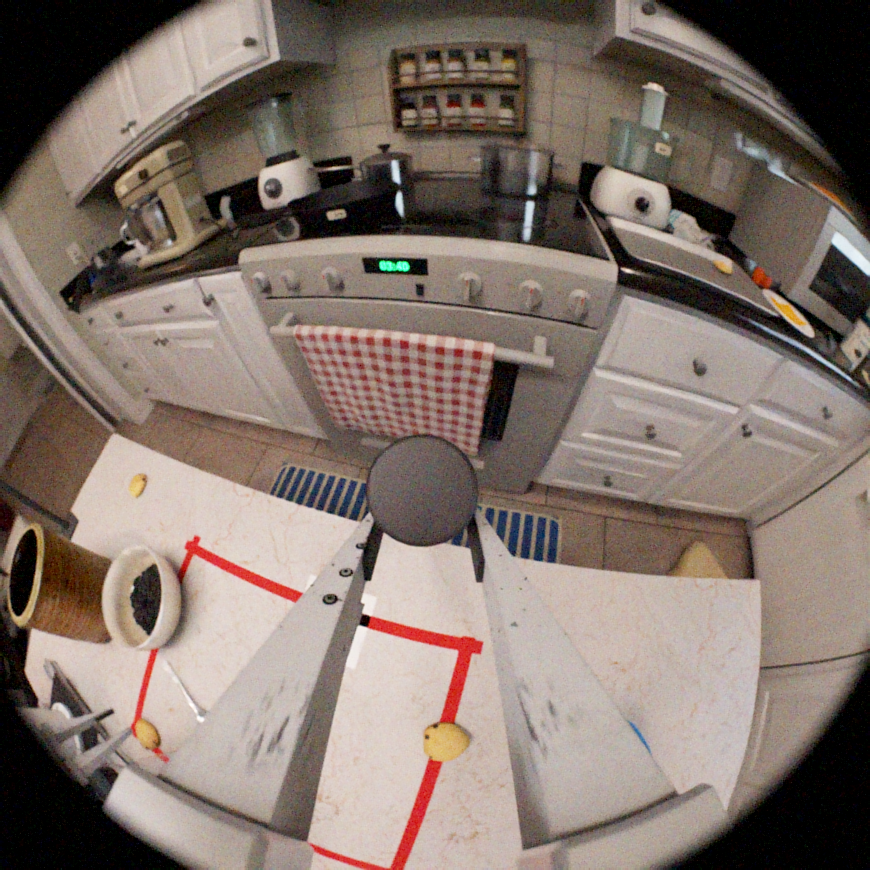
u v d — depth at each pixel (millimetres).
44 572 187
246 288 638
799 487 635
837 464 454
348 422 856
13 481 1331
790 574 567
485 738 246
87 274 762
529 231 460
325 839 158
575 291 441
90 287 829
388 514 80
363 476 1247
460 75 483
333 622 55
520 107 524
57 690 168
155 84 282
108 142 403
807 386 367
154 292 699
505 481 1050
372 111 639
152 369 1136
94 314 856
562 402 661
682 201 592
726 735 171
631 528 1042
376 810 192
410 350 570
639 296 444
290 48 328
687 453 693
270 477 1265
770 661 491
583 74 404
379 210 536
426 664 301
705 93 275
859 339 243
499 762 226
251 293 655
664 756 186
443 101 586
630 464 812
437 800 201
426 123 630
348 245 490
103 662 255
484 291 499
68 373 1132
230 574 364
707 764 154
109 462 488
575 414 725
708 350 445
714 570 821
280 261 531
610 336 522
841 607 287
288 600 347
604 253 414
